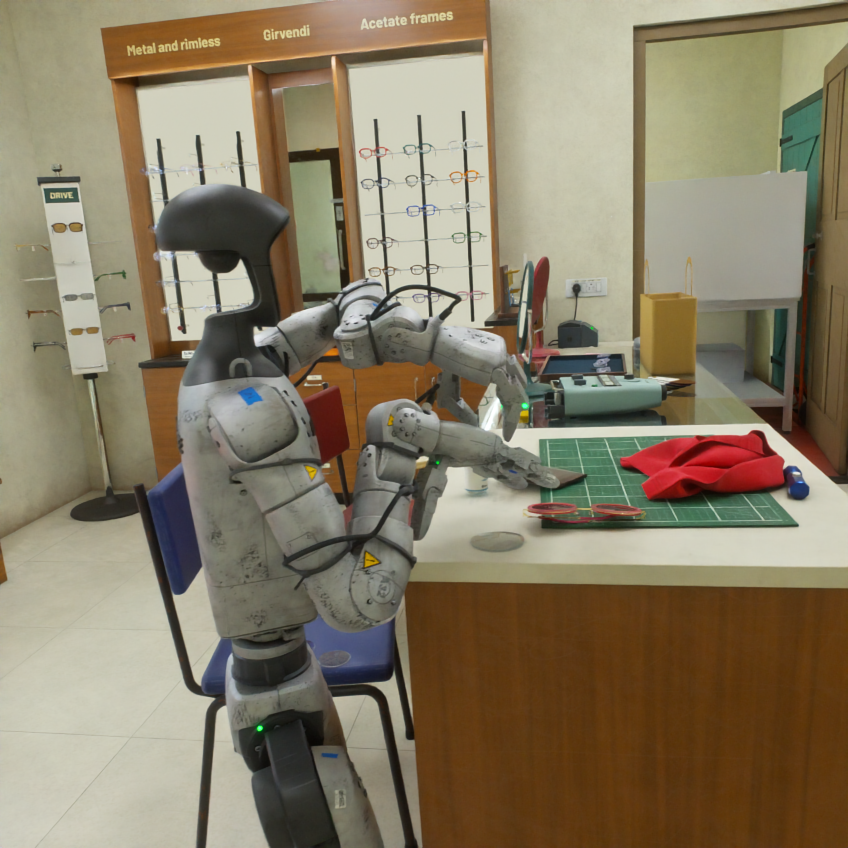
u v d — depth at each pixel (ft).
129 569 10.883
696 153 20.265
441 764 3.109
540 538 3.057
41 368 13.526
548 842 3.117
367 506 2.540
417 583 2.936
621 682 2.899
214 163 12.838
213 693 5.153
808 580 2.680
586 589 2.833
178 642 5.124
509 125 12.122
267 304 2.691
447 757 3.097
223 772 6.439
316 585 2.353
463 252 12.536
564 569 2.814
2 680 8.116
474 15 11.047
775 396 15.852
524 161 12.213
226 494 2.582
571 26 11.648
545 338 12.821
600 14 11.546
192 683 5.206
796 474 3.399
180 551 5.037
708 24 11.467
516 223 12.457
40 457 13.459
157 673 8.064
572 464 4.007
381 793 6.073
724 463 3.524
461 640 2.964
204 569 2.708
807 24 11.327
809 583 2.682
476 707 3.022
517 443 4.542
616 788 3.009
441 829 3.183
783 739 2.850
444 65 11.909
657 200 15.134
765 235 14.987
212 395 2.525
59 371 14.005
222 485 2.570
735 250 15.135
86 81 13.016
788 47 18.851
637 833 3.042
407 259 12.708
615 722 2.942
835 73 13.591
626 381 5.157
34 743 6.995
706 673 2.836
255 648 2.955
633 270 12.469
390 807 5.914
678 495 3.362
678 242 15.259
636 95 11.852
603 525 3.127
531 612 2.889
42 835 5.854
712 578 2.733
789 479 3.419
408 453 2.648
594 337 11.678
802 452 14.537
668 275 15.435
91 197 13.489
